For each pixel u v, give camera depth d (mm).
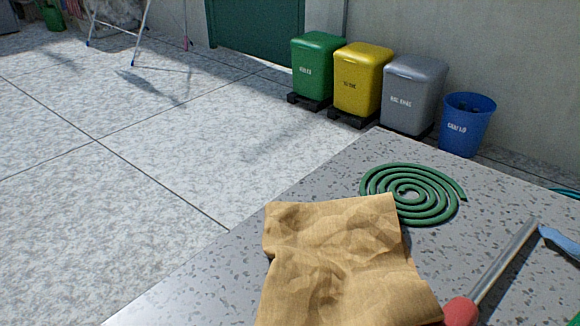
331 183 459
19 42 3540
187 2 3329
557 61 1820
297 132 2288
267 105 2557
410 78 1972
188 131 2302
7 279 1463
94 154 2116
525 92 1961
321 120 2398
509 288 342
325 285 315
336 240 374
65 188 1887
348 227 379
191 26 3434
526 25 1837
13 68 3063
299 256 328
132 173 1980
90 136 2262
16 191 1871
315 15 2561
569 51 1774
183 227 1675
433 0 2053
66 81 2867
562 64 1812
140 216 1730
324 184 458
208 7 3189
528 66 1904
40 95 2686
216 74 2957
